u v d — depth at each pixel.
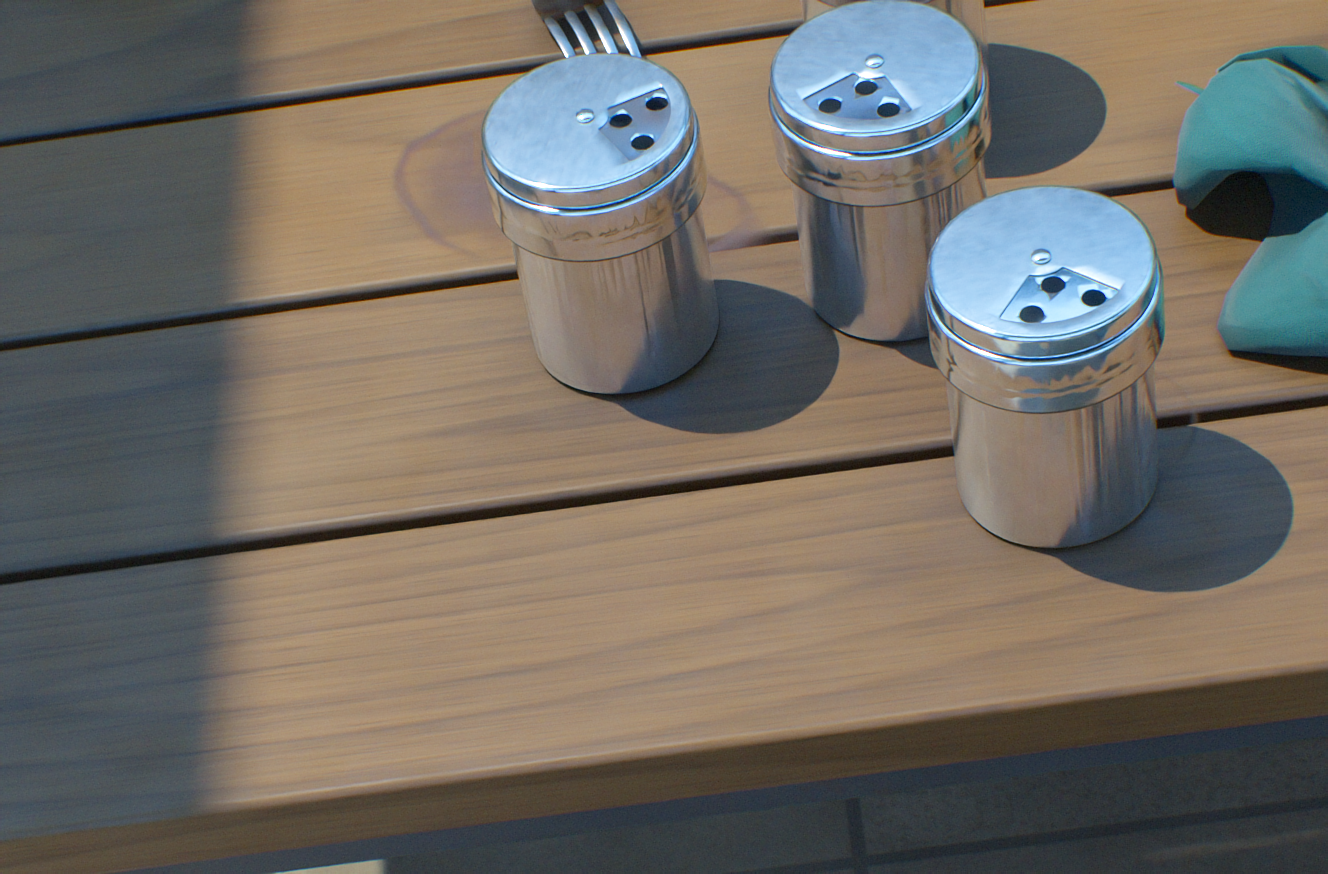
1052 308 0.880
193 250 1.069
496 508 0.975
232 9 1.155
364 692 0.929
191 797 0.911
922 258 0.975
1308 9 1.079
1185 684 0.894
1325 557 0.917
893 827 1.828
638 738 0.905
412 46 1.127
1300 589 0.910
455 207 1.066
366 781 0.907
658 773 0.906
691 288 0.982
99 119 1.123
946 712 0.897
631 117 0.956
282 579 0.963
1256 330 0.969
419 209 1.069
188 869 0.980
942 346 0.895
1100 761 0.969
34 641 0.959
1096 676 0.898
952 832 1.820
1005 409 0.892
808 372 0.994
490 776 0.904
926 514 0.948
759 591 0.936
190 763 0.919
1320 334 0.960
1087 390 0.885
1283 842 1.786
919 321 0.991
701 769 0.906
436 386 1.011
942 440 0.968
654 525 0.959
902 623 0.921
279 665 0.940
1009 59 1.081
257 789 0.910
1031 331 0.874
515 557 0.957
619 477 0.974
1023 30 1.091
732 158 1.066
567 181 0.940
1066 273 0.888
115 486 0.999
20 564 0.982
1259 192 1.022
